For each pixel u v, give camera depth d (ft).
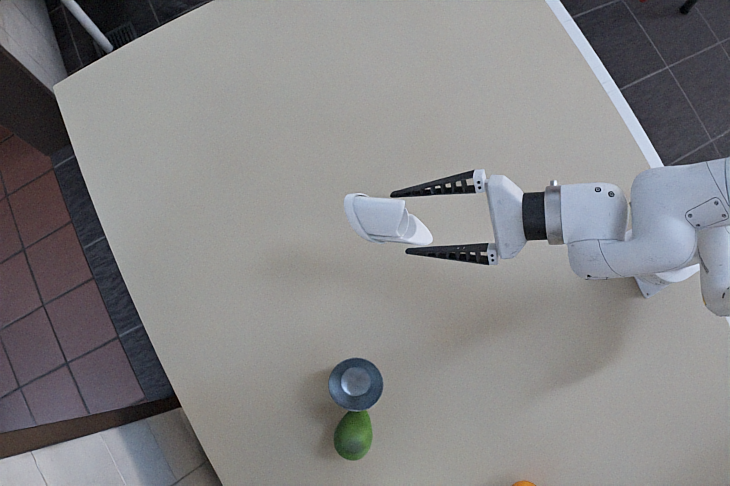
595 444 3.382
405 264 3.550
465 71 3.750
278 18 3.804
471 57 3.767
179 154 3.649
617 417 3.408
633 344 3.480
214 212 3.592
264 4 3.822
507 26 3.810
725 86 6.268
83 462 2.824
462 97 3.721
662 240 2.133
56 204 5.970
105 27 6.309
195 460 4.570
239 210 3.594
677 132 6.156
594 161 3.664
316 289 3.523
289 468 3.355
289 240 3.568
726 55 6.340
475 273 3.545
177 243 3.560
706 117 6.195
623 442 3.382
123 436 3.501
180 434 4.565
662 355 3.469
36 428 2.476
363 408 3.086
